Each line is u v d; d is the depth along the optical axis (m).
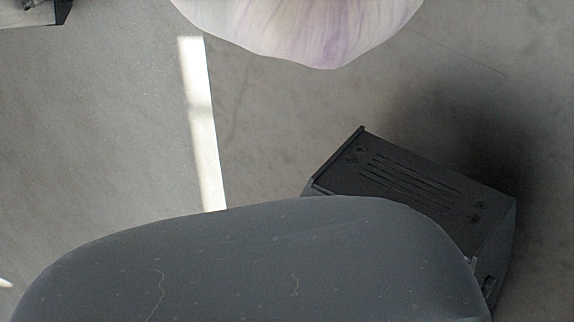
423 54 0.254
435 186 0.244
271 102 0.292
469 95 0.253
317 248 0.069
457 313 0.061
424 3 0.247
